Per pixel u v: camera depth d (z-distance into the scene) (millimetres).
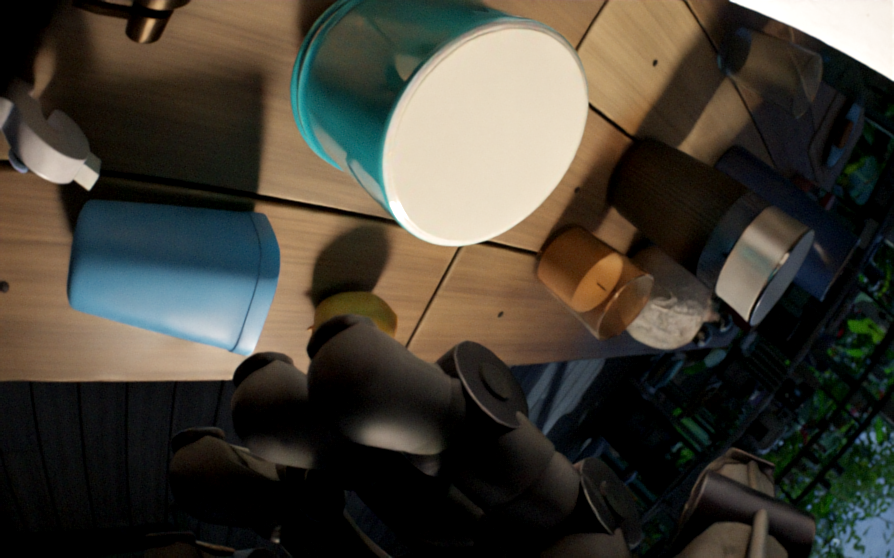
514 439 63
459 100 148
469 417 60
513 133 172
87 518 1065
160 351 244
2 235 135
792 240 323
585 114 189
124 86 148
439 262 361
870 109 2705
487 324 455
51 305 175
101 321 204
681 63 384
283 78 201
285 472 69
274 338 302
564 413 3094
